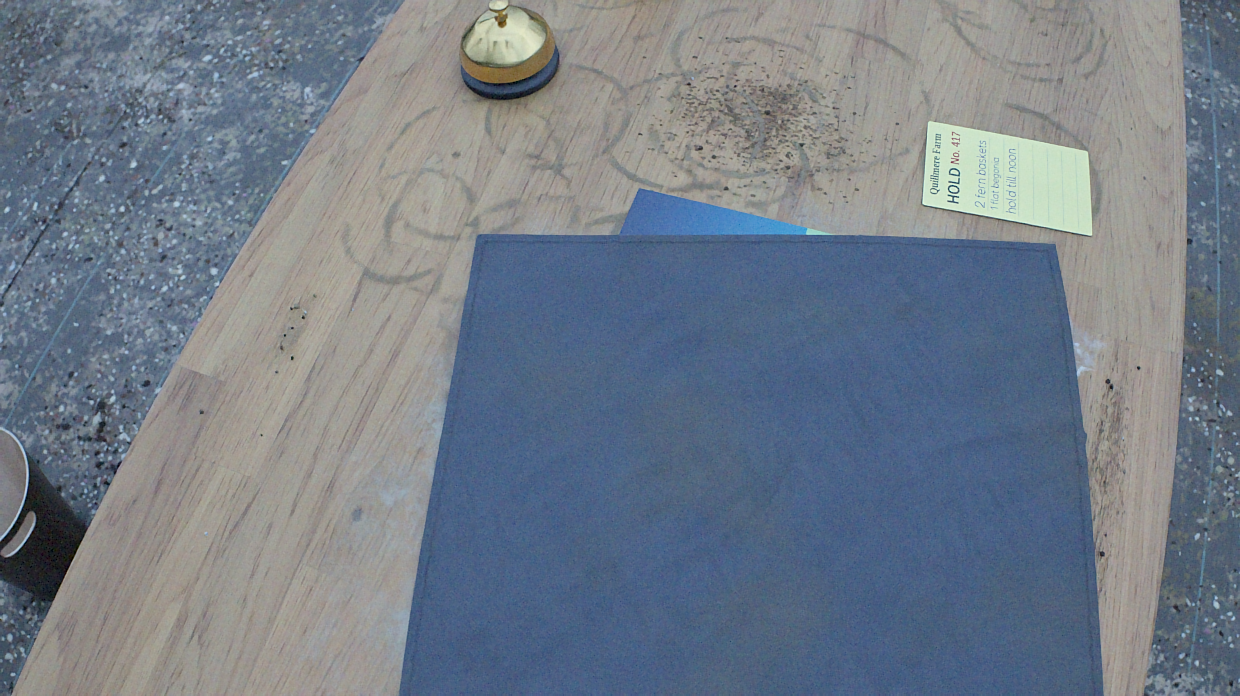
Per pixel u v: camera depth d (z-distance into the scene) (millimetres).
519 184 834
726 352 740
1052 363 719
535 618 650
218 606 665
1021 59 882
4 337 1906
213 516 699
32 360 1871
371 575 673
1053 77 869
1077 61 879
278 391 749
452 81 900
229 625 657
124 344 1875
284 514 698
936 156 824
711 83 879
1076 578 638
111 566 682
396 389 744
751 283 769
